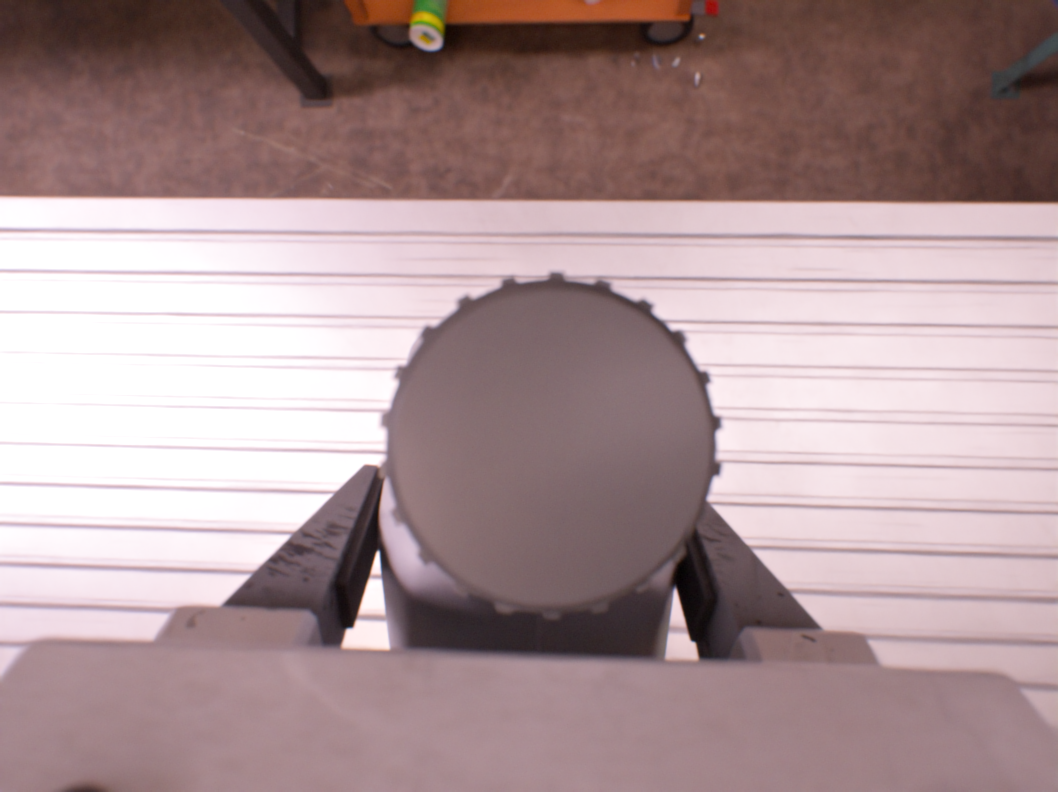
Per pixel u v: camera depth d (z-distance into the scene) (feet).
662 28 4.053
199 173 4.477
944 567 1.552
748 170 4.295
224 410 1.633
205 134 4.472
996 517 1.545
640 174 4.330
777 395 1.566
